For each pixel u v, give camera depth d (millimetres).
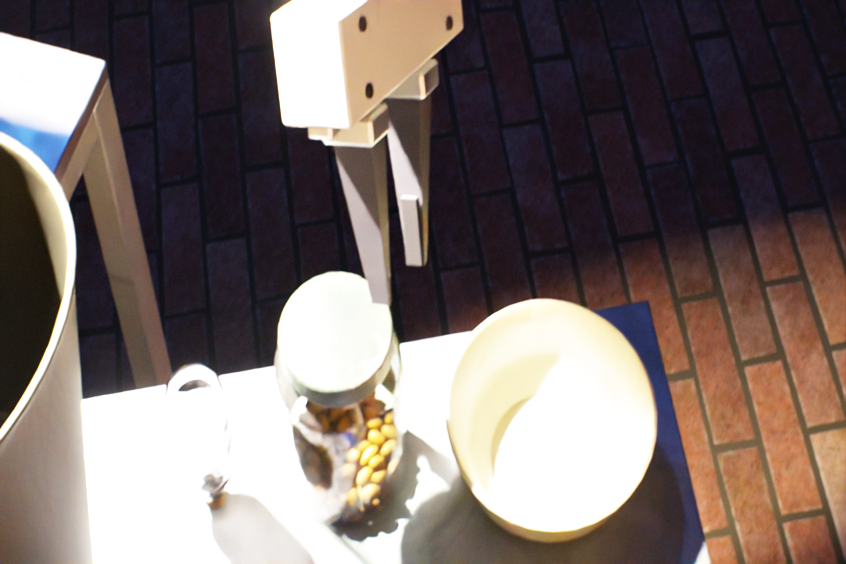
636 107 2259
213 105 2272
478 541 928
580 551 924
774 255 2119
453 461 957
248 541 929
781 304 2076
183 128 2247
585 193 2178
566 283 2097
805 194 2175
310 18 668
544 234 2140
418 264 791
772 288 2090
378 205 730
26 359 802
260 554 925
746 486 1932
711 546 1888
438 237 2141
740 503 1919
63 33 2353
